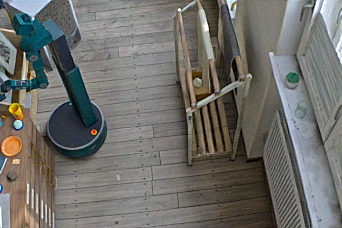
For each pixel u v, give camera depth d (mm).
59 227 3717
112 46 4713
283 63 2615
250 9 3125
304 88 2518
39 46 2861
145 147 4088
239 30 3635
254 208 3744
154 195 3849
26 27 2720
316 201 2166
